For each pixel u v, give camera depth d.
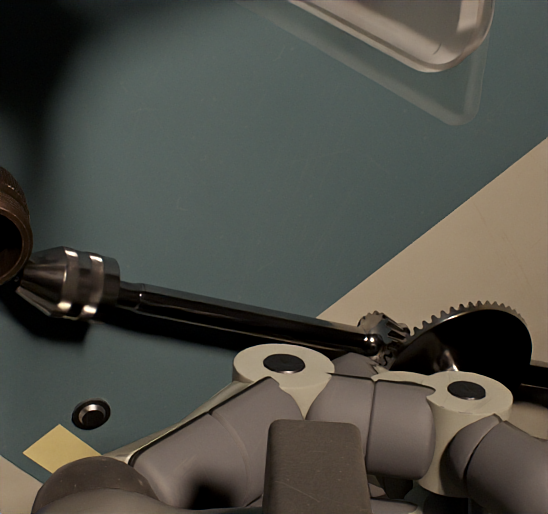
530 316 0.409
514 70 0.334
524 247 0.385
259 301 0.351
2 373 0.329
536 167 0.363
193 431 0.193
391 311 0.378
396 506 0.229
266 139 0.315
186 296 0.323
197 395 0.366
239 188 0.322
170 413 0.366
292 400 0.215
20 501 0.366
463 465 0.210
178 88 0.294
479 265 0.381
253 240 0.335
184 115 0.300
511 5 0.319
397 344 0.358
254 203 0.327
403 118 0.329
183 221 0.321
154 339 0.344
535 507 0.195
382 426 0.216
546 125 0.353
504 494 0.200
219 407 0.203
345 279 0.360
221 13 0.285
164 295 0.318
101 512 0.158
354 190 0.339
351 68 0.311
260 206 0.329
